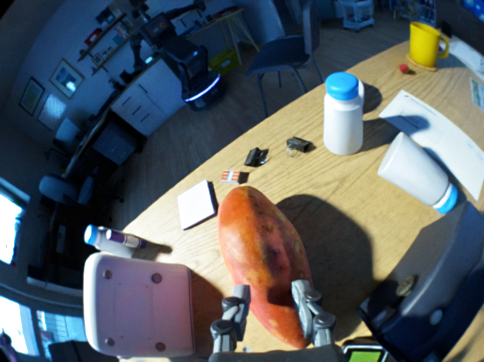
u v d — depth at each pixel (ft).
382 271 0.495
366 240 0.575
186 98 5.541
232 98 5.754
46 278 2.649
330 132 0.701
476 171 0.375
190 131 5.878
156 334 0.553
